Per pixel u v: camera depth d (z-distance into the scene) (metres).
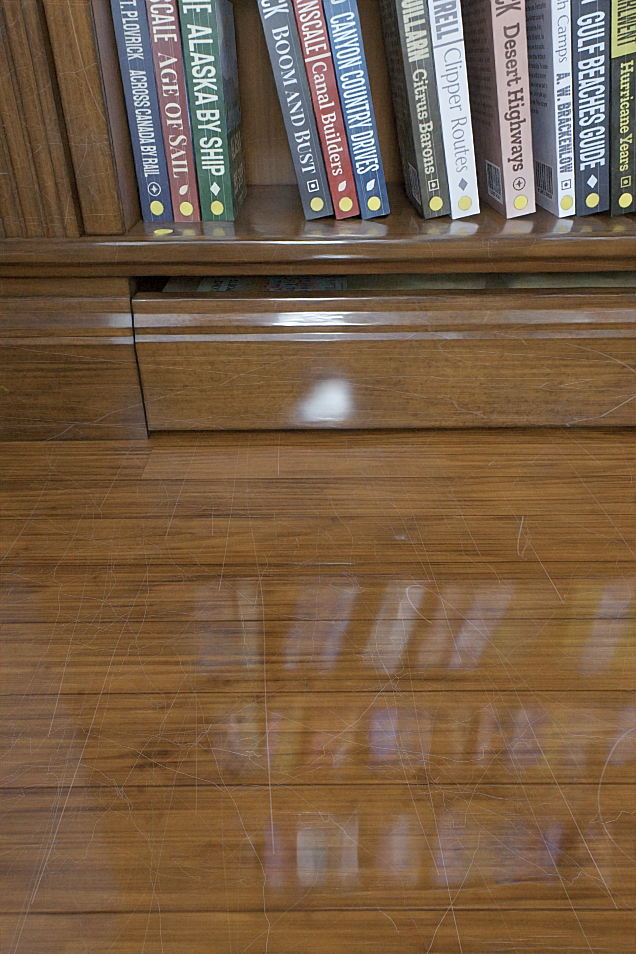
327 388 0.687
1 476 0.658
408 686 0.435
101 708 0.422
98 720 0.415
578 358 0.670
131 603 0.503
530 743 0.398
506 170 0.651
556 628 0.477
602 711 0.417
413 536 0.570
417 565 0.537
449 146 0.641
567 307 0.653
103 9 0.573
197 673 0.445
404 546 0.558
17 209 0.605
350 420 0.706
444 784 0.376
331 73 0.613
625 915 0.319
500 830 0.354
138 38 0.600
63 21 0.540
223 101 0.624
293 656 0.457
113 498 0.623
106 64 0.579
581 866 0.338
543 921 0.317
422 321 0.655
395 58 0.654
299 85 0.615
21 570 0.537
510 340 0.661
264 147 0.845
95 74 0.559
